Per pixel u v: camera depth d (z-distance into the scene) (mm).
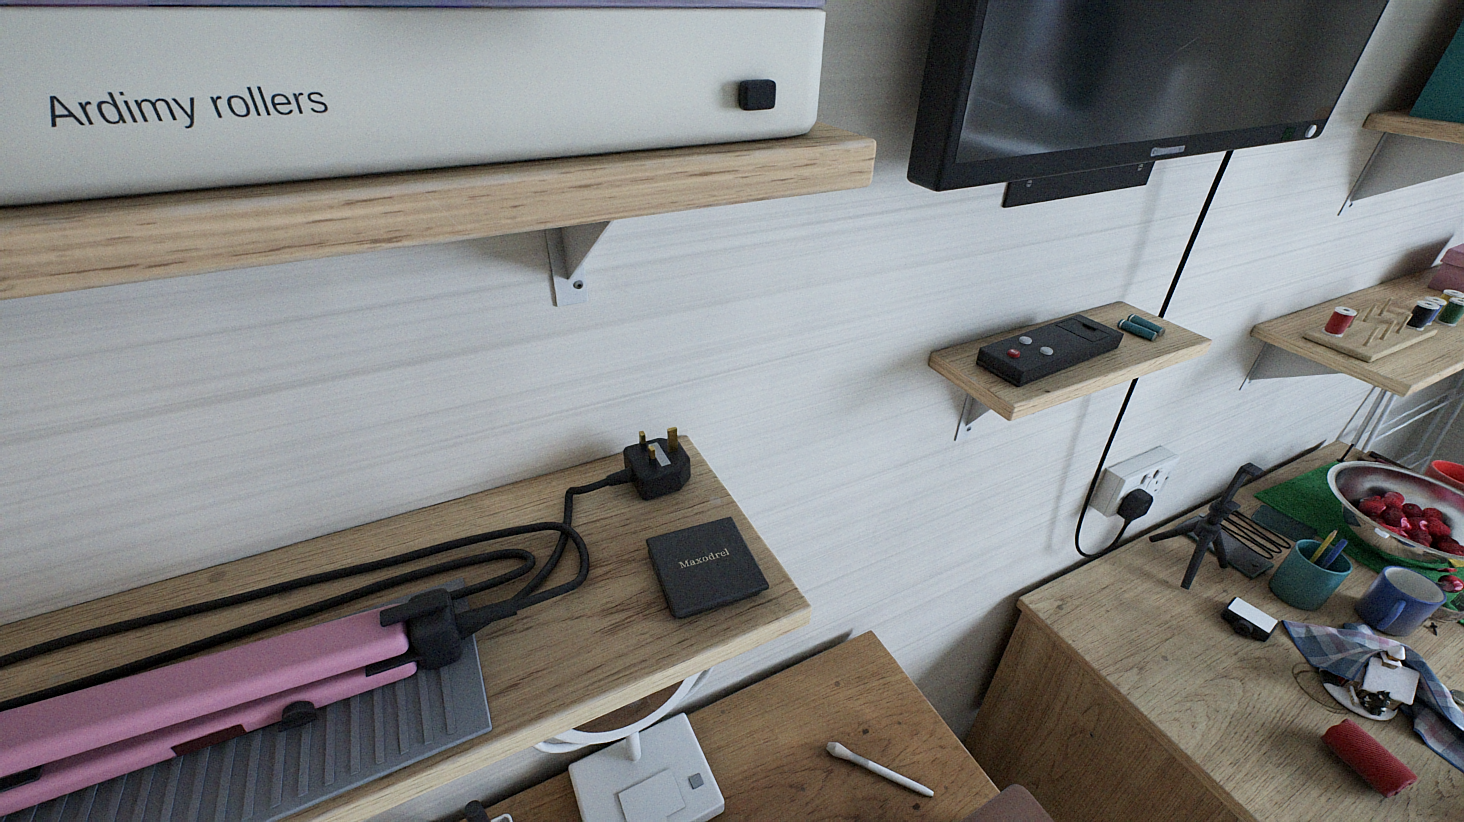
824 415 665
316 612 415
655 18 207
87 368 357
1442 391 1863
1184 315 909
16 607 405
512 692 373
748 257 520
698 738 792
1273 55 576
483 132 202
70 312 341
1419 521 1220
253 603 422
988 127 468
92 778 311
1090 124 515
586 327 486
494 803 755
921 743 792
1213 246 847
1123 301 815
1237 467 1368
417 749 341
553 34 197
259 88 172
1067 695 1099
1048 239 683
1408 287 1174
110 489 394
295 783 326
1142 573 1184
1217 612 1113
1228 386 1115
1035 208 648
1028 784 1249
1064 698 1107
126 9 154
